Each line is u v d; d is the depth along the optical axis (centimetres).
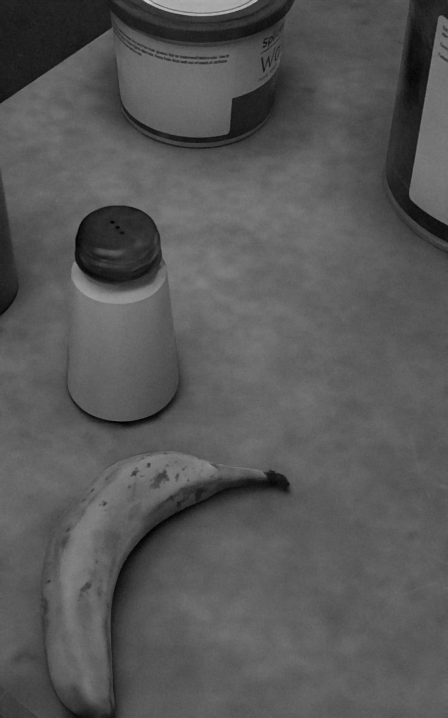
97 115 86.5
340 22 94.5
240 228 79.4
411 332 73.9
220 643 60.3
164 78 80.6
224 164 83.4
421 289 76.3
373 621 61.3
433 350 73.0
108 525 60.6
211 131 83.4
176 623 61.0
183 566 63.1
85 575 58.9
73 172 82.5
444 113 72.9
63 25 137.2
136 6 78.8
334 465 67.4
